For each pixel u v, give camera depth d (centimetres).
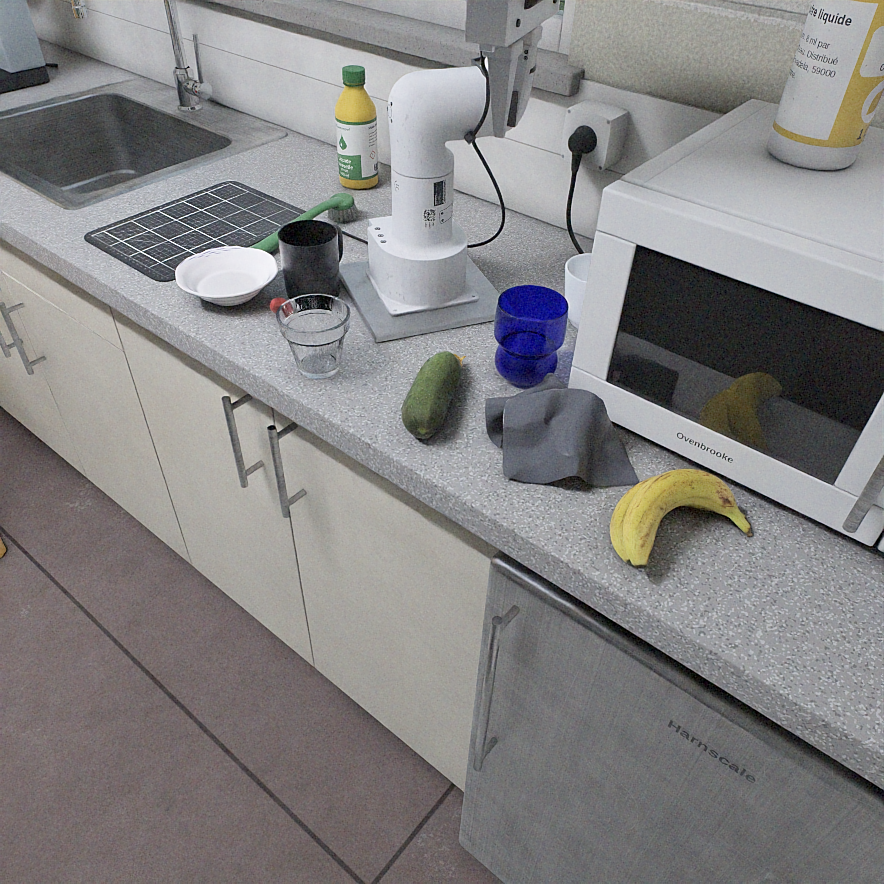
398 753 148.7
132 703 155.1
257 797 141.6
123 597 174.8
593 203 115.8
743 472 75.4
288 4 131.8
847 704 60.1
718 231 64.2
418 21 124.5
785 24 88.1
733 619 65.9
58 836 135.6
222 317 99.9
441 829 138.2
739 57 93.0
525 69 67.1
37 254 116.3
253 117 157.3
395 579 103.6
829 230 63.2
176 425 126.6
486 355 94.9
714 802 74.8
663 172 71.7
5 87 163.9
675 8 94.9
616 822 90.2
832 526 72.0
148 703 155.2
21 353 149.2
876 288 58.4
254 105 155.2
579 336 80.0
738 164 73.7
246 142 146.1
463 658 102.6
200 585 177.9
